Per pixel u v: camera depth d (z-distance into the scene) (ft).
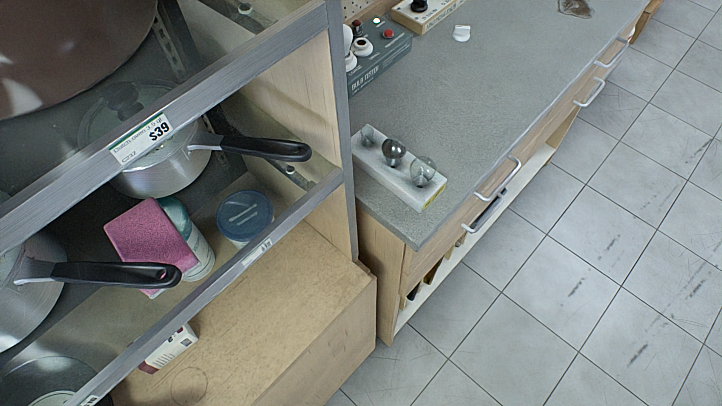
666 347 5.002
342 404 4.775
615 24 3.493
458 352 5.037
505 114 3.010
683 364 4.898
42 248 1.600
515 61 3.282
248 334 2.656
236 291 2.800
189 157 1.830
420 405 4.754
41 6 0.894
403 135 2.930
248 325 2.685
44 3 0.895
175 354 2.563
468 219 3.526
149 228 1.728
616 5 3.622
